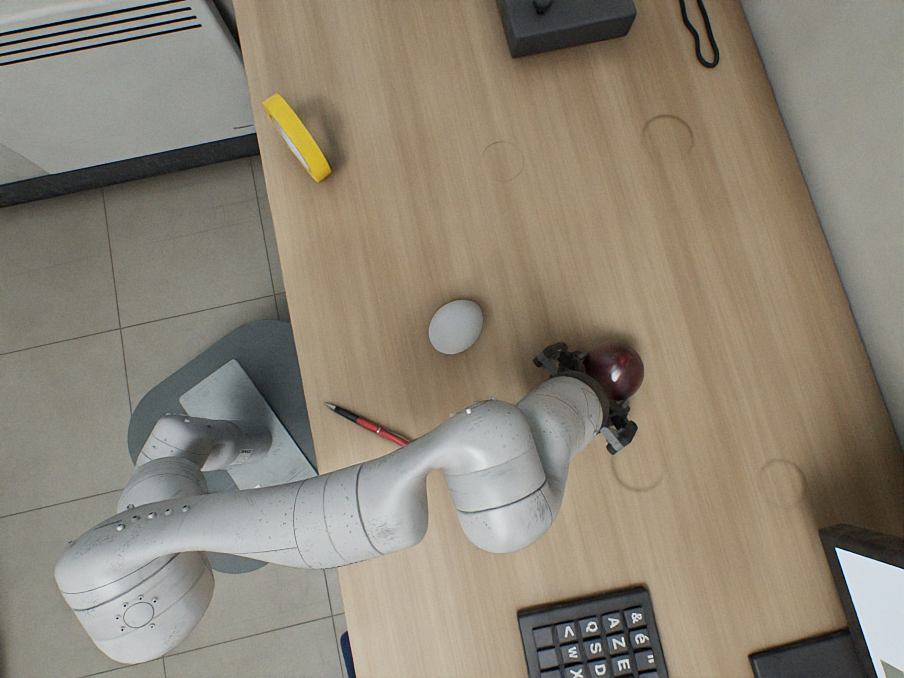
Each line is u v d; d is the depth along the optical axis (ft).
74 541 1.288
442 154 2.353
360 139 2.362
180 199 4.880
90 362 4.628
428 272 2.264
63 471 4.476
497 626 2.035
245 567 3.430
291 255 2.273
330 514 1.142
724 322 2.235
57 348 4.647
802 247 2.291
